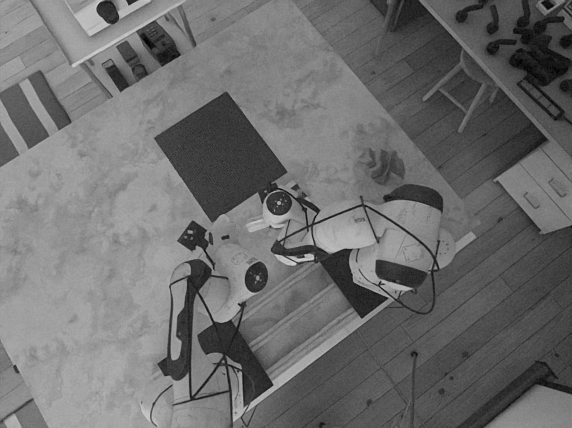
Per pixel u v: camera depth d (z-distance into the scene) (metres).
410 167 1.595
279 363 1.400
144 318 1.472
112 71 1.978
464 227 1.535
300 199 1.147
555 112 1.774
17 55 2.733
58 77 2.688
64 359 1.441
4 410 2.202
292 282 1.465
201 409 0.735
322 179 1.588
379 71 2.663
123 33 1.505
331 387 2.210
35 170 1.614
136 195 1.583
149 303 1.484
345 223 0.825
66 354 1.445
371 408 2.182
